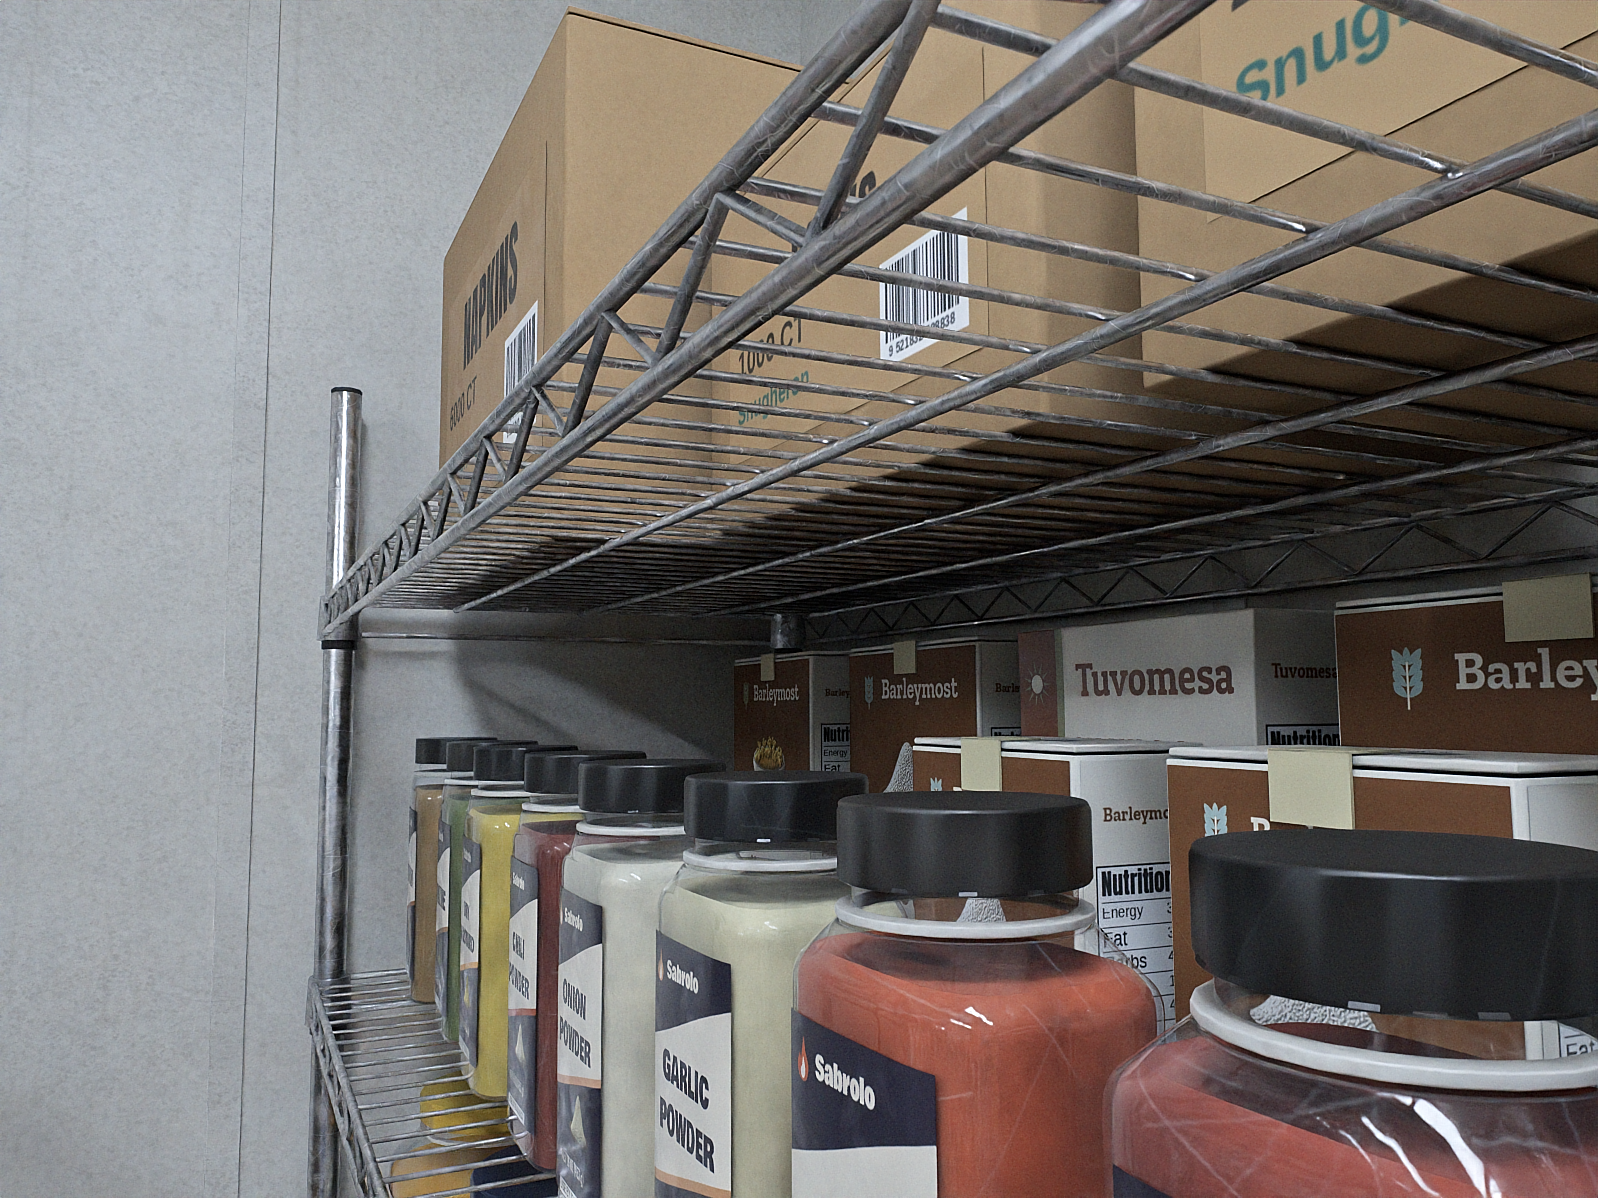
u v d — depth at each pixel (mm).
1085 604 843
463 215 1129
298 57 1075
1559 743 424
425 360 1102
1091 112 412
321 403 1059
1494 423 388
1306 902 174
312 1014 972
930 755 559
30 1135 921
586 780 503
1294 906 176
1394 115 282
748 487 470
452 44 1139
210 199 1033
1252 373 338
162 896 973
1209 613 570
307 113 1075
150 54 1022
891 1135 266
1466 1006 164
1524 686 437
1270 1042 178
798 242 174
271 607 1027
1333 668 563
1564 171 245
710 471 686
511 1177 741
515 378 758
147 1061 959
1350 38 294
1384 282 283
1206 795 406
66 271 980
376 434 1078
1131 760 463
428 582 883
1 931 923
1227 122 329
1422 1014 165
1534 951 164
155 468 997
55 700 952
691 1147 384
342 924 990
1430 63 274
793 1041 311
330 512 1015
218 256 1032
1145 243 358
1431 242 272
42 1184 921
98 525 975
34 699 946
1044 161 201
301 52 1077
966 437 433
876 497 519
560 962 523
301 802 1025
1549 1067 163
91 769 959
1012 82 126
